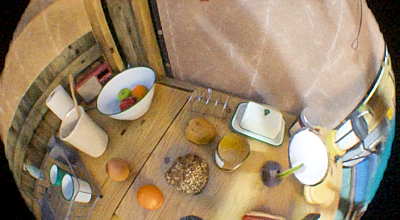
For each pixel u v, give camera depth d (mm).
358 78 149
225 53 408
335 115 301
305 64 277
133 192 263
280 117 321
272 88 415
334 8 94
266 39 298
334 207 113
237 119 399
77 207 180
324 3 108
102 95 403
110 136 388
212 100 457
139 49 546
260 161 303
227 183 276
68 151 272
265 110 322
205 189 271
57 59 319
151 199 228
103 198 234
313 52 233
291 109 430
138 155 341
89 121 293
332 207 119
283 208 196
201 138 314
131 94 440
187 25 380
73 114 287
